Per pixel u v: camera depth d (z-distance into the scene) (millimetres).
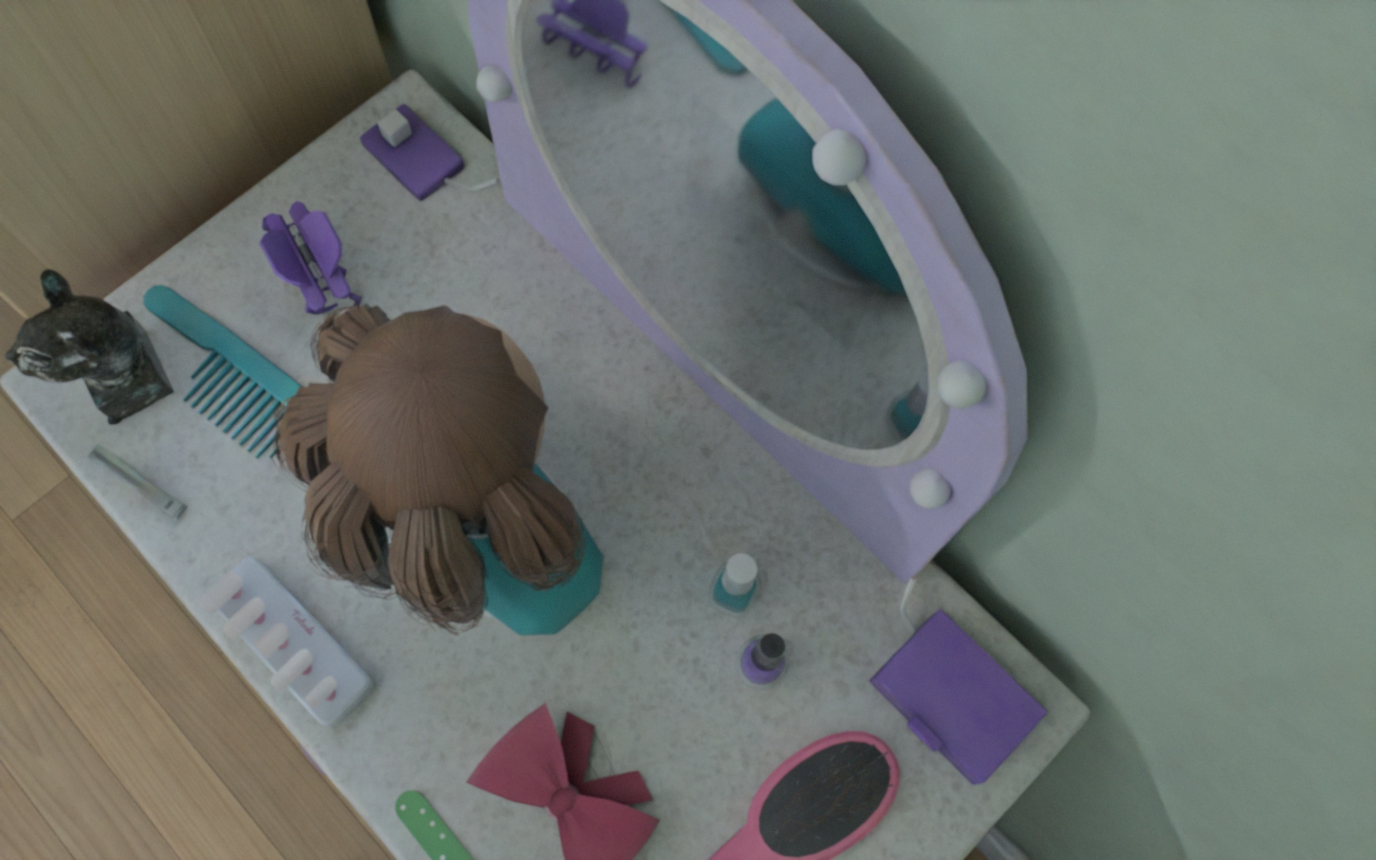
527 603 727
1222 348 462
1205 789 767
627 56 570
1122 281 481
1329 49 340
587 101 643
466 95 939
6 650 1388
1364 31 328
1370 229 371
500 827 740
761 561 798
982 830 743
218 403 832
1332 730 596
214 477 814
